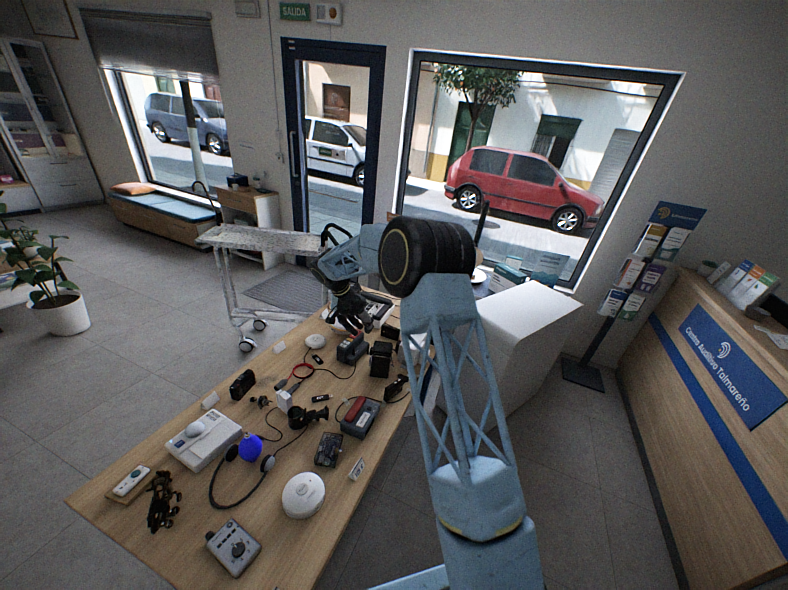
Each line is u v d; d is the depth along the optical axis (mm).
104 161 4295
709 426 1551
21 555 1246
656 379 2114
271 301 3040
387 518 1537
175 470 823
